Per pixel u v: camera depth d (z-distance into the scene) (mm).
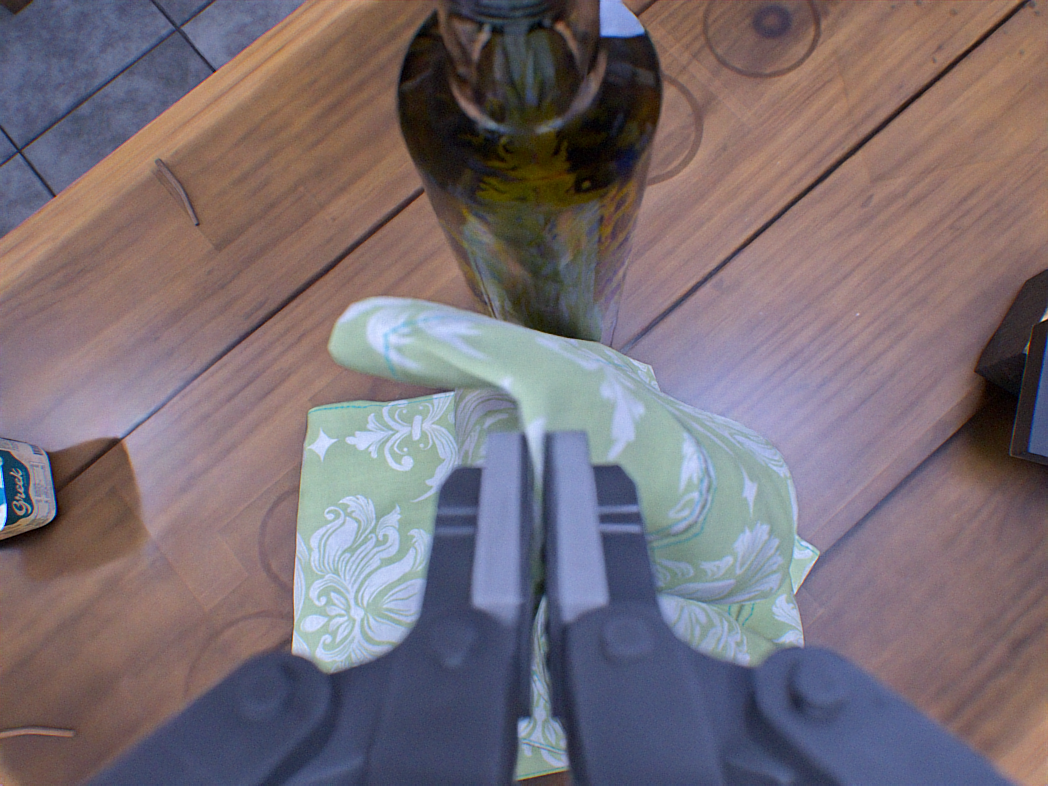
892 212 389
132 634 372
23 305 409
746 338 382
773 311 383
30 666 372
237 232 410
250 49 432
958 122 397
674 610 185
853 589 355
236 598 372
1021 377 349
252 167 416
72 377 399
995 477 361
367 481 372
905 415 369
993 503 358
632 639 78
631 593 92
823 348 378
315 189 412
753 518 210
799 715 72
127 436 391
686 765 68
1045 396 313
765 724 72
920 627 350
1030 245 381
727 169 400
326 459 369
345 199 409
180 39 1294
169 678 367
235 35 1288
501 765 71
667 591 236
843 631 352
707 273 391
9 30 1318
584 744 70
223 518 380
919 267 383
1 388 401
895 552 357
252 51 431
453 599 92
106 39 1303
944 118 398
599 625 81
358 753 75
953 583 353
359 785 76
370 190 409
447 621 80
